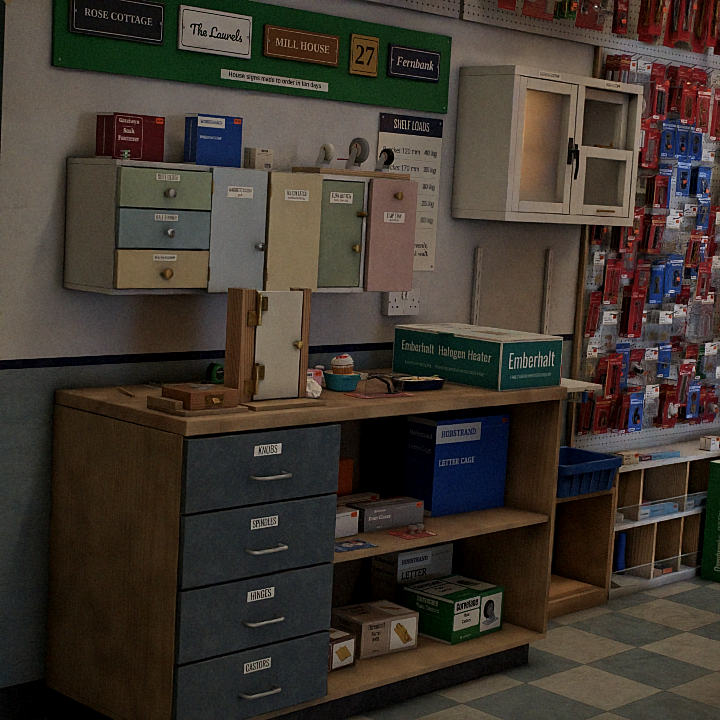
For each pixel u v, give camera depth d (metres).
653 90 5.492
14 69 3.592
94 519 3.679
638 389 5.607
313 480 3.708
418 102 4.625
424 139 4.677
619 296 5.537
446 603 4.368
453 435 4.406
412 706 4.127
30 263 3.691
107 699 3.670
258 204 3.898
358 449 4.624
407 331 4.493
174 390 3.510
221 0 4.012
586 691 4.339
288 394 3.766
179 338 4.063
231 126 3.934
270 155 4.046
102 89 3.783
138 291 3.670
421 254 4.732
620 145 5.116
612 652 4.738
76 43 3.696
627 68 5.252
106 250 3.620
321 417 3.706
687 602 5.403
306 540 3.716
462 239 4.876
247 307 3.629
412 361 4.483
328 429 3.725
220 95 4.065
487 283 4.997
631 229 5.275
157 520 3.489
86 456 3.693
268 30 4.132
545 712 4.138
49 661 3.855
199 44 3.963
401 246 4.318
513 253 5.079
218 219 3.806
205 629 3.506
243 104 4.128
